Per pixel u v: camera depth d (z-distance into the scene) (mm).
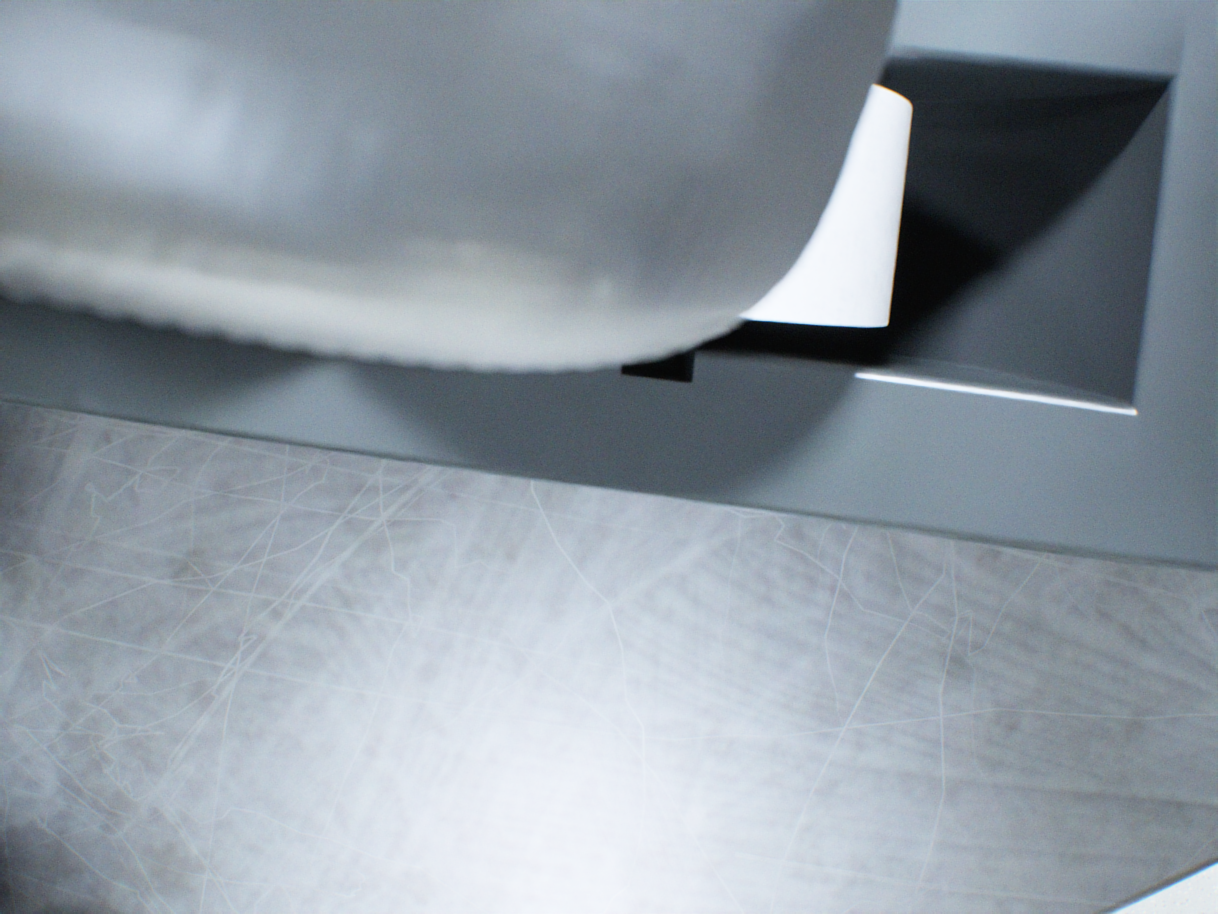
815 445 120
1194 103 108
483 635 171
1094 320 120
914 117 143
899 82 131
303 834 173
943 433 117
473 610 170
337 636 170
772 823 176
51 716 169
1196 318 110
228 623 169
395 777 173
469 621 170
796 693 174
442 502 168
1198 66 108
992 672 175
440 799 173
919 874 179
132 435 165
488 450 126
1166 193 110
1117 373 116
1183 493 111
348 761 172
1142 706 177
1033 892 180
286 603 169
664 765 174
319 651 170
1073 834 179
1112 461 113
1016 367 131
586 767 174
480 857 175
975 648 174
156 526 167
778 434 121
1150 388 112
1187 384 110
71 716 169
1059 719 177
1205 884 1126
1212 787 179
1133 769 178
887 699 175
